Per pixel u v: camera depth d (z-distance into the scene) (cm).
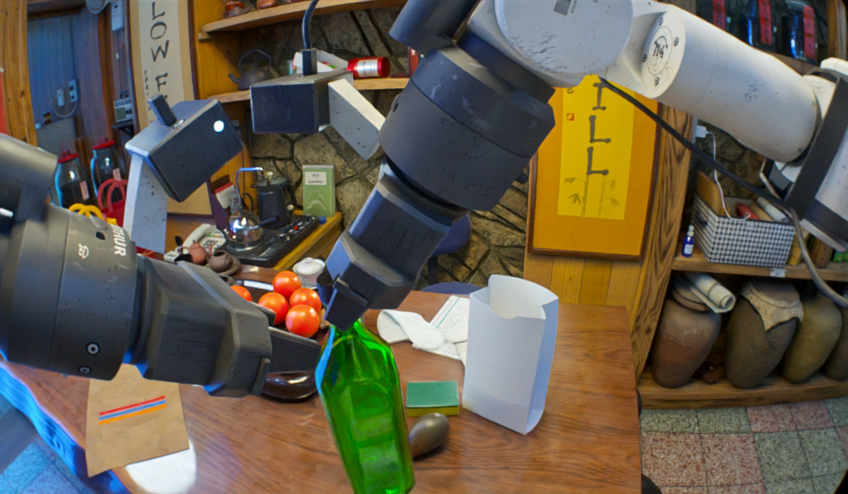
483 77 20.8
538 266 152.3
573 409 78.2
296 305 100.3
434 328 105.3
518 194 173.7
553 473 64.5
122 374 87.9
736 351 143.7
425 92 22.6
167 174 18.2
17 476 110.7
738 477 115.7
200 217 183.7
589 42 17.2
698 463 129.1
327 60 164.9
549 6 16.7
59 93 218.7
